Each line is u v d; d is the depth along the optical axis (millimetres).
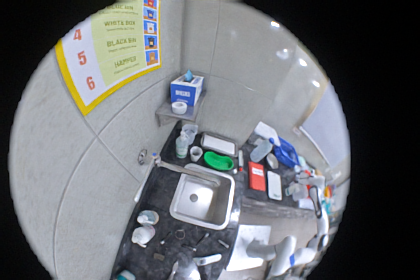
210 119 607
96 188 175
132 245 382
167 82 327
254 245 443
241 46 179
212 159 641
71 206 106
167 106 357
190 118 323
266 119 731
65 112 69
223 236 421
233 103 453
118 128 200
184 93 324
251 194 551
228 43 192
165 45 184
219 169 598
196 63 333
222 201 592
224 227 448
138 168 356
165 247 393
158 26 99
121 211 298
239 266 408
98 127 145
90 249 138
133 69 151
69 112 76
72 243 86
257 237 514
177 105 336
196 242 410
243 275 685
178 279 295
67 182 99
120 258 273
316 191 216
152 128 366
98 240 178
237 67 280
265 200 525
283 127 674
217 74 351
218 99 470
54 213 64
